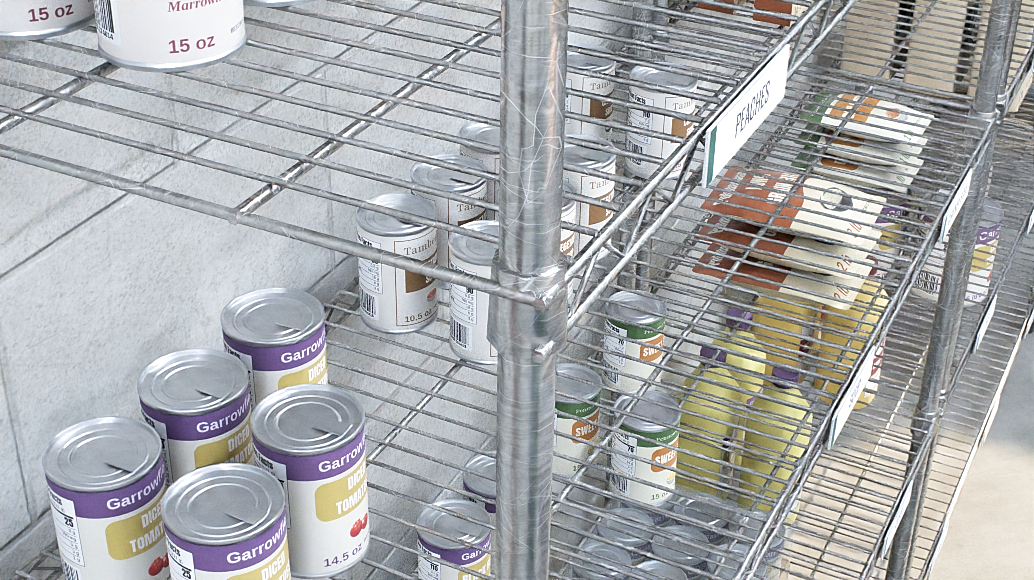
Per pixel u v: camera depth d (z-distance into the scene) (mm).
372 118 745
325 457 1028
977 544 2662
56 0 815
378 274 1317
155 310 1200
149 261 1177
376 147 720
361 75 1396
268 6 863
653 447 1759
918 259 1482
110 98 1087
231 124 1230
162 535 1038
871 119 2423
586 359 2066
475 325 1289
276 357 1137
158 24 772
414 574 1793
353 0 874
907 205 2982
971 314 3293
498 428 671
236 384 1090
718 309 2724
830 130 2484
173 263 1206
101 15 784
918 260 1481
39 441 1111
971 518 2721
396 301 1327
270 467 1037
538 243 613
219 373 1101
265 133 1278
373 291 1329
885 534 1805
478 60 1606
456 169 704
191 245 1222
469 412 1820
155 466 1012
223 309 1166
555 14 564
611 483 1822
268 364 1139
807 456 1216
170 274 1206
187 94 1168
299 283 1390
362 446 1057
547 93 579
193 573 962
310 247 1391
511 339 633
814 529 2691
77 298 1110
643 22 854
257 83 1249
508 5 565
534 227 609
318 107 757
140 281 1173
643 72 1588
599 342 2105
